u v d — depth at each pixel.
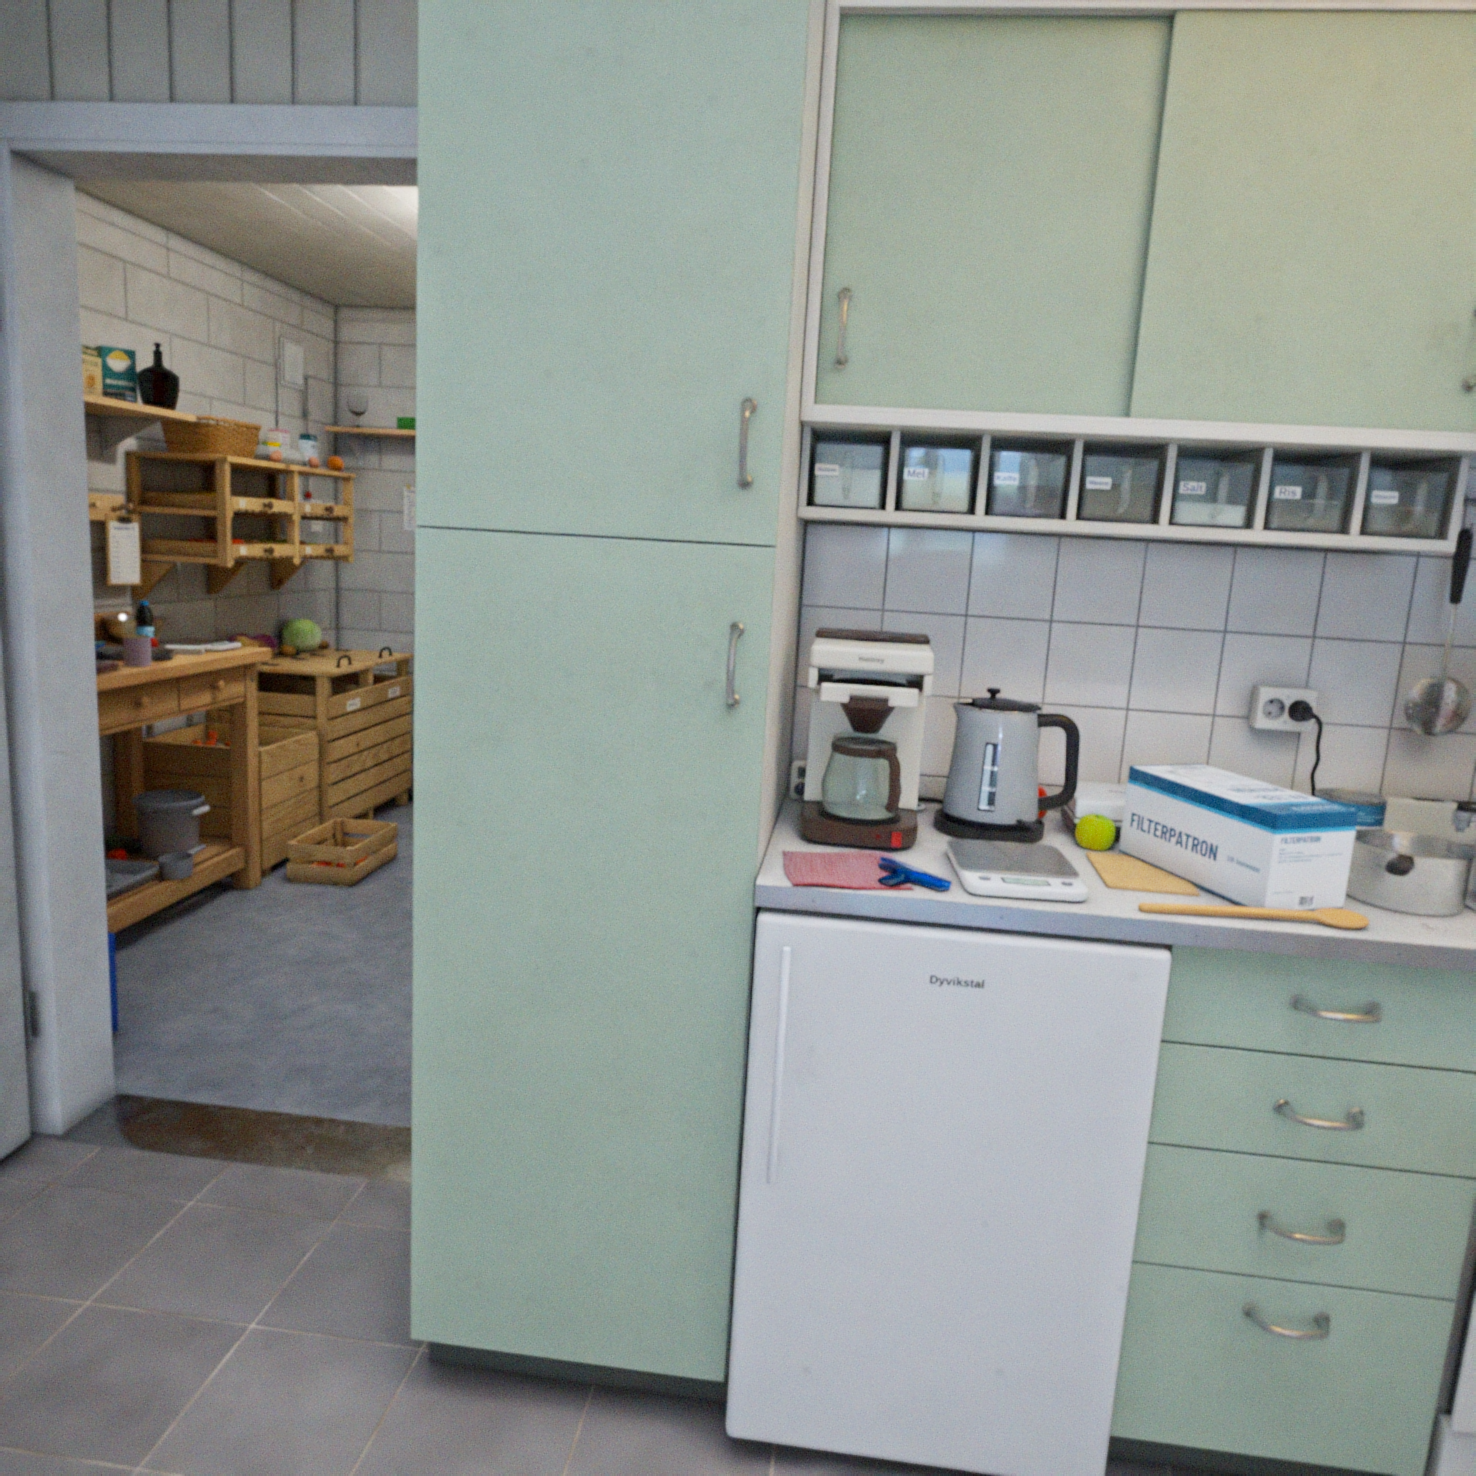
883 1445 1.625
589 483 1.479
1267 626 1.951
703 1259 1.651
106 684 3.138
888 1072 1.528
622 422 1.461
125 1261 2.029
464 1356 1.820
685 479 1.464
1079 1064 1.494
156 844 3.808
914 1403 1.607
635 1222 1.654
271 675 5.057
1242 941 1.443
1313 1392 1.572
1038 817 1.957
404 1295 1.981
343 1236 2.134
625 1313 1.681
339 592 5.648
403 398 5.444
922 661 1.650
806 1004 1.525
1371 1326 1.546
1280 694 1.930
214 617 4.603
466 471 1.496
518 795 1.564
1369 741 1.963
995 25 1.588
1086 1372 1.567
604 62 1.390
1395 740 1.958
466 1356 1.820
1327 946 1.431
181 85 2.028
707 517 1.469
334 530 5.576
